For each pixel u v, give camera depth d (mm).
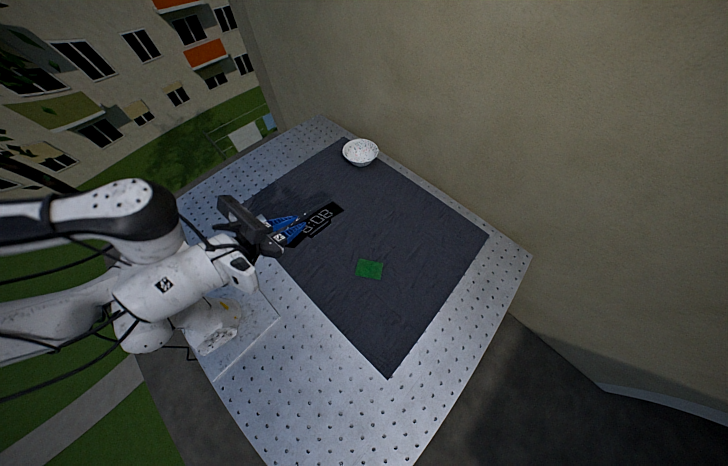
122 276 233
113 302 334
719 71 293
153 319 237
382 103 961
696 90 314
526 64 495
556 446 1006
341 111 1220
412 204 975
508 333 1342
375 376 635
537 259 920
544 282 976
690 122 339
